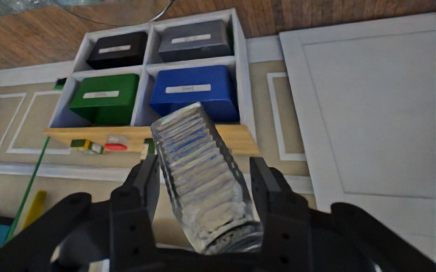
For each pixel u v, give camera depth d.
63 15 1.959
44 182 1.785
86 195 0.105
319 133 1.336
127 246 0.072
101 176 1.653
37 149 1.982
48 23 2.059
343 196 1.148
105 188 1.611
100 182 1.647
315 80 1.522
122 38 1.947
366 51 1.526
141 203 0.099
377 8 1.569
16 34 2.234
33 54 2.473
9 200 1.791
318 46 1.652
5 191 1.848
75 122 1.790
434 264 0.070
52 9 1.918
